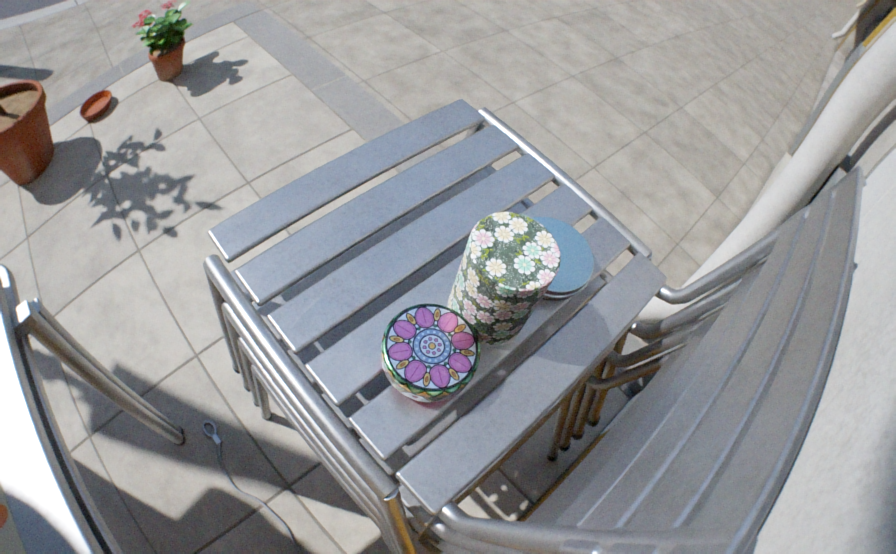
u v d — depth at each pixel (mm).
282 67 1762
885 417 193
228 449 1056
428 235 568
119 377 1073
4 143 1083
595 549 212
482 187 620
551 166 668
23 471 283
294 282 513
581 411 949
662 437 271
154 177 1404
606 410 1273
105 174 1378
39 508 273
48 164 1350
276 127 1588
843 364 300
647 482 236
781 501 249
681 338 602
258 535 968
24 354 373
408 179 606
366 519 1038
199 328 1192
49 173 1336
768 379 225
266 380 637
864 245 403
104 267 1214
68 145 1416
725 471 184
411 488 425
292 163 1516
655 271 601
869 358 257
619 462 344
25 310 376
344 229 553
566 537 245
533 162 660
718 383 272
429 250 558
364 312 605
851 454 204
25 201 1257
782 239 387
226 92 1649
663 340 635
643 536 188
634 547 187
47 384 994
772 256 376
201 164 1459
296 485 1048
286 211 553
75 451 934
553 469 1170
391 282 529
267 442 1085
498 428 468
